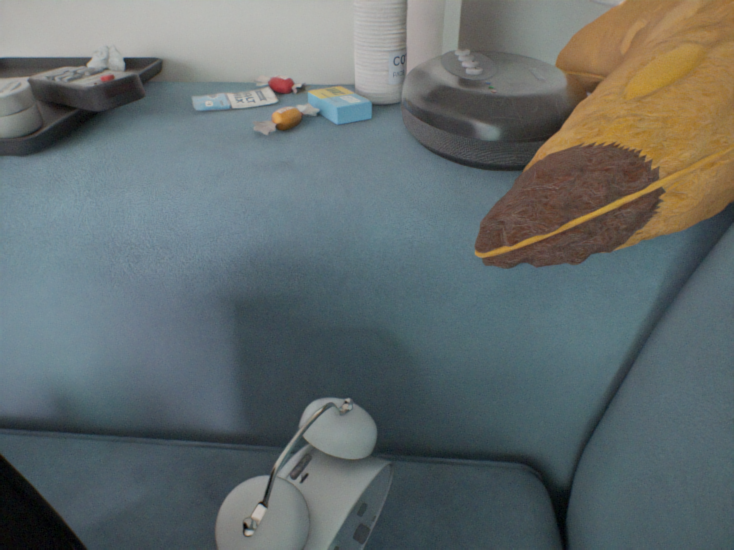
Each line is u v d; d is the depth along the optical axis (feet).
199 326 1.312
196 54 2.133
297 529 0.810
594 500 1.153
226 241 1.239
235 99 1.699
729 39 0.895
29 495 0.691
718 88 0.874
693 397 0.878
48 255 1.271
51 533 0.726
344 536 0.956
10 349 1.417
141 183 1.295
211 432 1.543
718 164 0.904
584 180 0.922
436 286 1.205
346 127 1.524
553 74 1.322
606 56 1.453
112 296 1.287
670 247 1.173
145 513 1.280
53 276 1.282
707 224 1.177
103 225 1.262
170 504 1.300
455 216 1.217
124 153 1.369
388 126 1.530
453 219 1.214
